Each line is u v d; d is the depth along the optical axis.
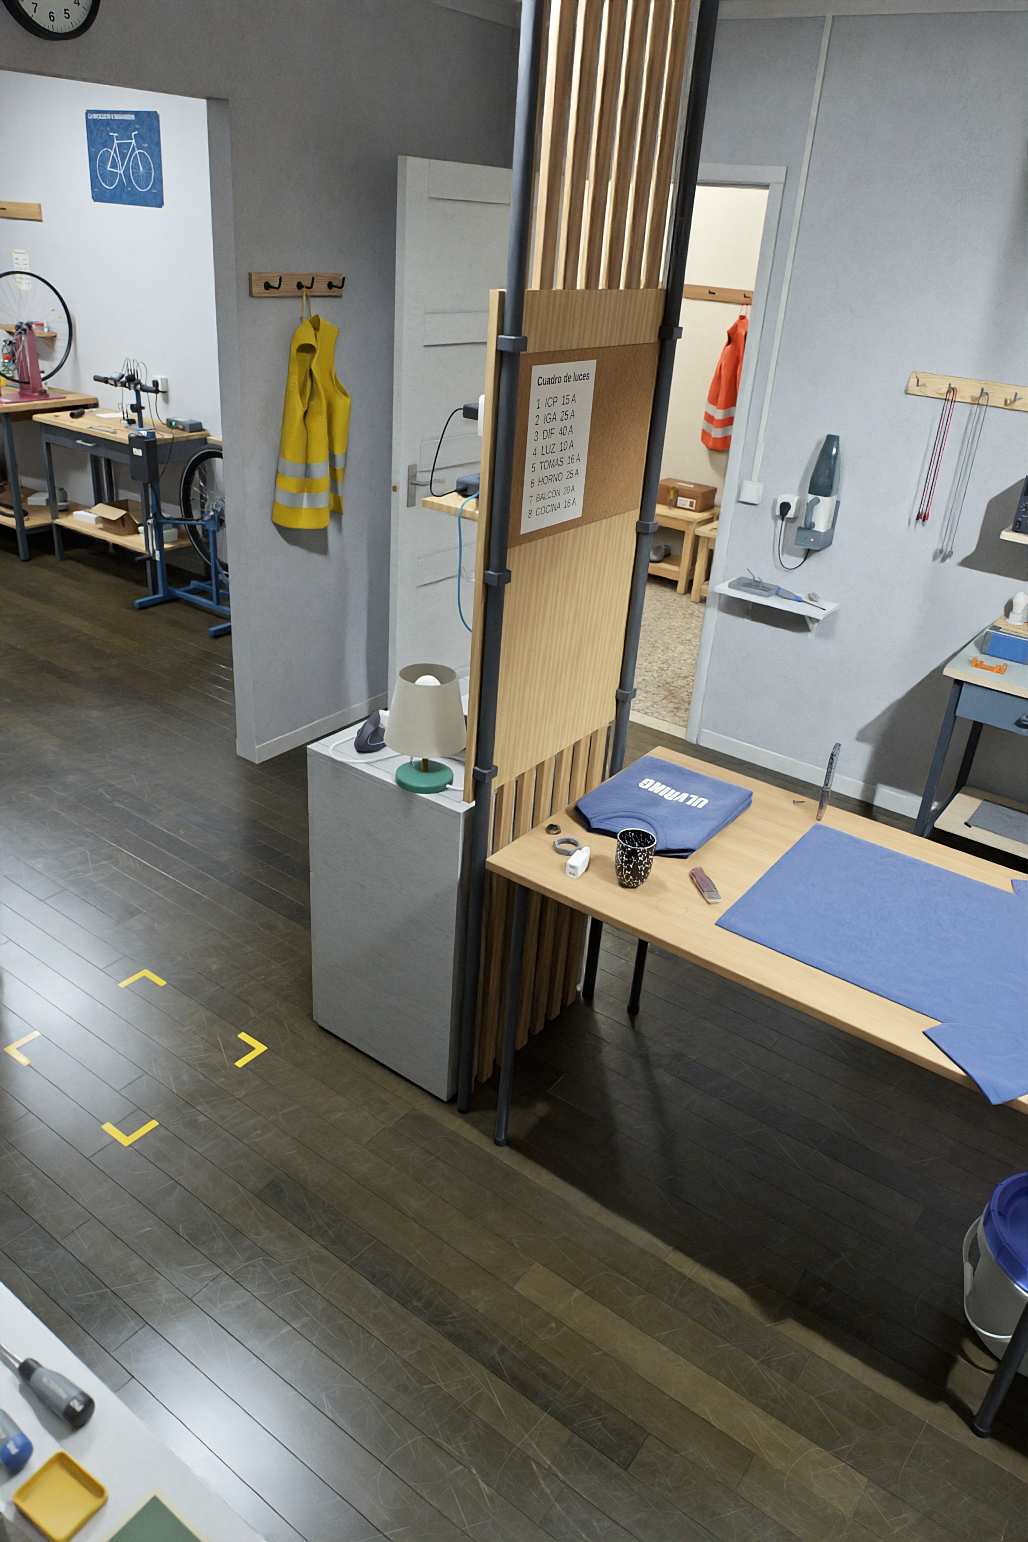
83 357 5.990
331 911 2.556
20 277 6.088
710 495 6.149
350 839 2.423
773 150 3.502
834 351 3.603
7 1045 2.623
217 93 3.025
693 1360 2.004
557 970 2.766
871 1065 2.764
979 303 3.298
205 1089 2.539
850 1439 1.885
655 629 5.669
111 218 5.480
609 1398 1.927
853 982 1.825
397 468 3.787
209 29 2.942
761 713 4.222
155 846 3.472
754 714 4.242
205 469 5.646
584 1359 1.992
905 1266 2.219
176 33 2.869
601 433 2.108
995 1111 2.641
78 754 4.002
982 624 3.614
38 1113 2.437
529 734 2.263
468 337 3.835
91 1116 2.440
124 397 5.892
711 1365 1.997
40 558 6.082
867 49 3.244
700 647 4.273
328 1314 2.040
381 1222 2.237
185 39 2.895
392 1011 2.545
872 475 3.666
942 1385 1.986
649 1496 1.778
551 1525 1.728
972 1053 1.679
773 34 3.384
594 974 2.897
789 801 2.406
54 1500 1.035
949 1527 1.760
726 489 3.985
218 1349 1.961
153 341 5.600
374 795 2.324
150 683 4.624
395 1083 2.599
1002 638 3.208
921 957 1.900
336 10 3.255
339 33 3.292
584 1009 2.891
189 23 2.889
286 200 3.335
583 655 2.346
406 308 3.553
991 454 3.422
